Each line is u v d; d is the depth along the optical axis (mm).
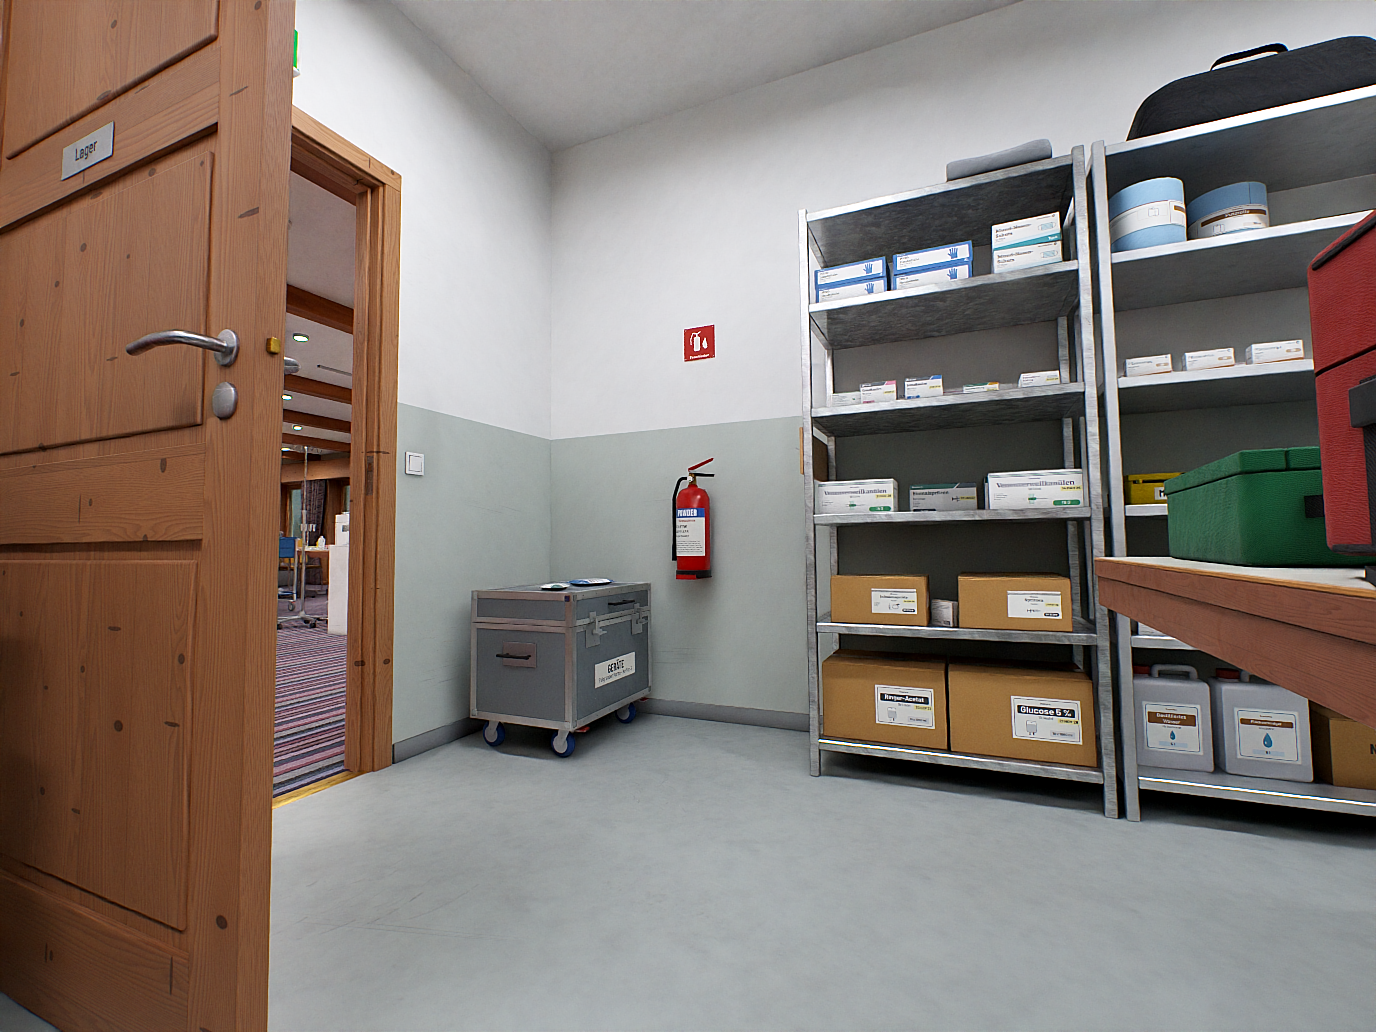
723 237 2743
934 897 1310
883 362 2435
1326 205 1910
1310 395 1822
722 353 2718
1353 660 306
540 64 2573
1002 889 1336
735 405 2681
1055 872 1402
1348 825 1606
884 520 1948
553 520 3042
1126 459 2092
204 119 915
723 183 2756
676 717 2704
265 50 861
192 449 885
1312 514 491
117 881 919
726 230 2739
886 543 2397
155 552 932
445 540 2422
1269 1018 964
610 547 2902
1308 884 1336
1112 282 1860
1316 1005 989
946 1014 984
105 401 1000
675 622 2747
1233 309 1992
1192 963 1093
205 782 834
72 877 971
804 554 2526
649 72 2625
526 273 2941
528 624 2215
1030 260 1856
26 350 1125
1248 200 1736
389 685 2145
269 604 840
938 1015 982
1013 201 1985
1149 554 2052
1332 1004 990
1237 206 1742
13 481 1111
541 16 2339
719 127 2778
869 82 2511
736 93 2752
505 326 2790
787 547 2556
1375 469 323
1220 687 1676
